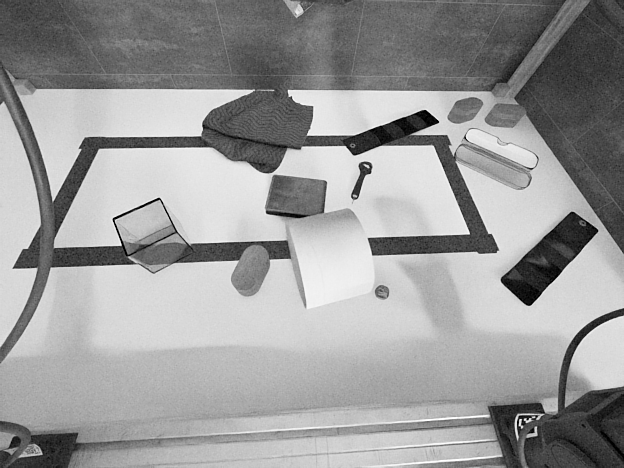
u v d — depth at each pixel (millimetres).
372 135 608
